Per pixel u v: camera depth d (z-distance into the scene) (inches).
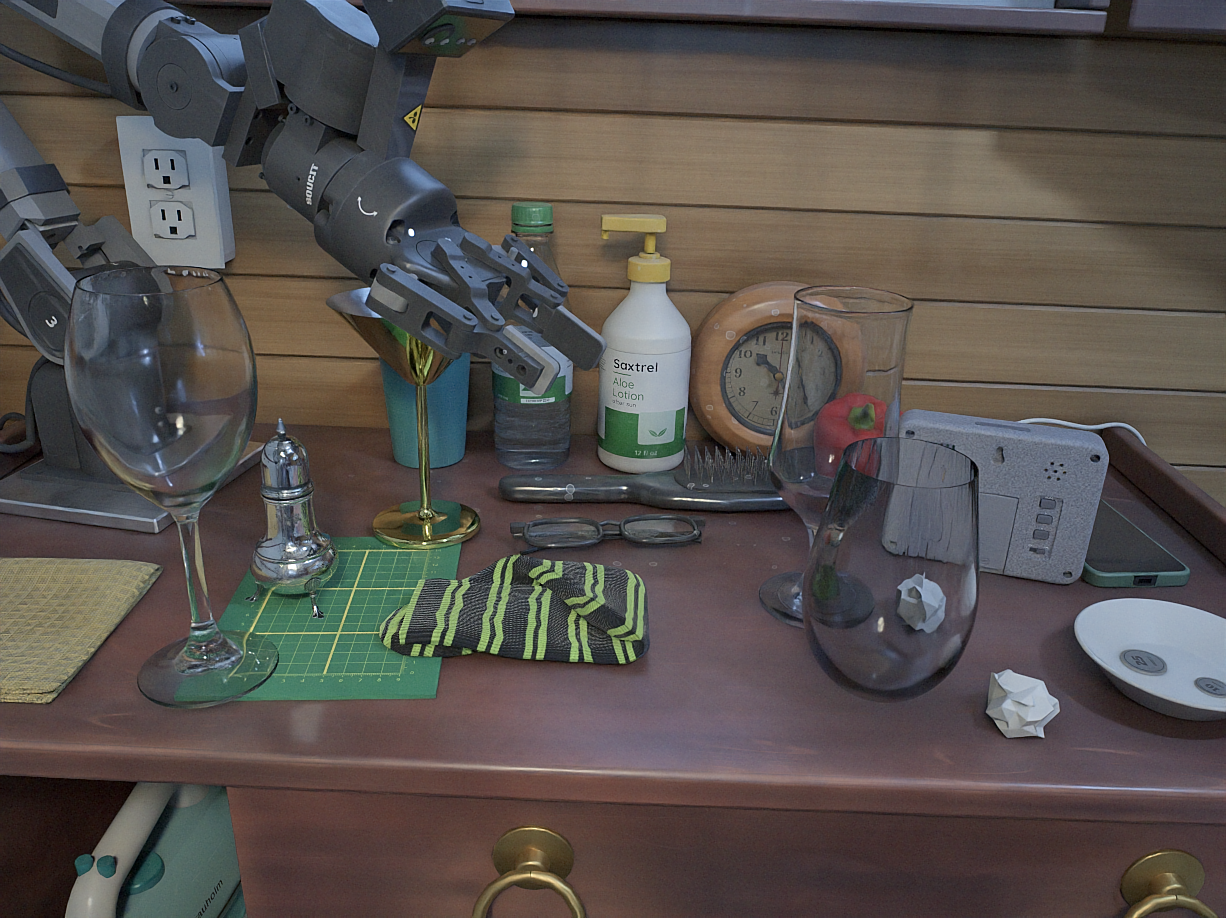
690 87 29.88
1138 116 29.90
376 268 21.75
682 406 30.70
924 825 19.11
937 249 31.61
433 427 30.26
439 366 24.84
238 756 18.29
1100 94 29.68
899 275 31.96
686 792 18.32
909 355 32.99
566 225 31.58
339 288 32.53
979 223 31.26
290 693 19.86
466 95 30.11
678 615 23.32
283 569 21.99
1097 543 26.64
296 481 21.75
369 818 19.34
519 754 18.52
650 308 29.50
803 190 30.99
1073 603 24.44
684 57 29.56
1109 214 31.05
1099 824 19.01
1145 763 18.83
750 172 30.81
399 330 23.18
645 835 19.35
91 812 34.46
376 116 21.60
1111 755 19.02
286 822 19.43
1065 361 32.94
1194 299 32.04
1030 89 29.68
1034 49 29.24
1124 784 18.26
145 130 29.50
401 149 22.23
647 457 30.65
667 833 19.32
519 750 18.63
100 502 26.89
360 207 21.49
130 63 22.86
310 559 22.21
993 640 22.74
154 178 29.96
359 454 31.83
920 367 33.14
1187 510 28.37
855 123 30.27
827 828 19.19
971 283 32.00
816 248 31.68
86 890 27.36
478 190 31.21
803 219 31.34
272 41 21.60
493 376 30.45
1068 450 23.90
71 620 21.79
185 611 22.74
